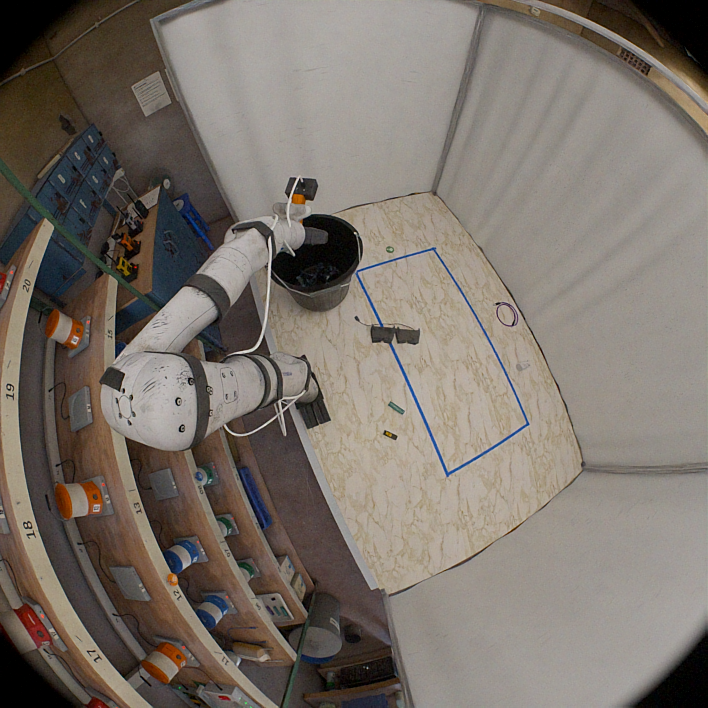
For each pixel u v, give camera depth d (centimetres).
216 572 66.3
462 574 67.8
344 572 132.1
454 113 76.7
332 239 94.3
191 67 32.1
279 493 148.0
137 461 77.4
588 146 38.6
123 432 17.3
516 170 70.7
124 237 84.5
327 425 91.1
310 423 88.0
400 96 66.8
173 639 29.4
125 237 85.4
